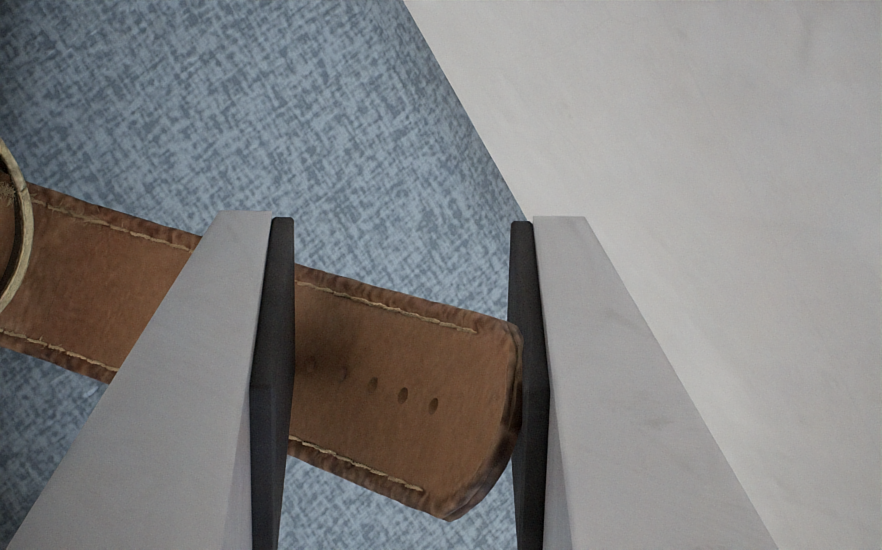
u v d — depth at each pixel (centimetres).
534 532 18.7
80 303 24.1
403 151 27.7
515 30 32.3
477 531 29.2
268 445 18.2
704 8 28.3
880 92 26.7
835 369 32.0
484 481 18.5
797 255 30.6
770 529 37.2
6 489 25.4
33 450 25.5
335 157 27.1
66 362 24.0
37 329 24.2
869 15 25.8
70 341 24.0
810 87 27.7
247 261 19.8
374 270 27.7
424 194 27.9
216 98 26.1
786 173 29.4
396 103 27.5
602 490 16.3
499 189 28.8
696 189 31.5
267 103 26.5
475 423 18.7
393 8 27.5
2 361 25.2
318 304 21.5
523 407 18.3
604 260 20.1
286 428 20.0
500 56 33.1
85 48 25.1
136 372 17.8
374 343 20.6
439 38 34.2
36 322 24.2
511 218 29.0
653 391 17.8
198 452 16.6
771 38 27.6
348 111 27.1
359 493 28.1
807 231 30.0
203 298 19.0
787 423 34.2
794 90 28.0
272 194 26.7
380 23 27.3
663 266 33.8
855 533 35.0
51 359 24.1
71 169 25.3
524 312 19.3
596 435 17.1
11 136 24.8
